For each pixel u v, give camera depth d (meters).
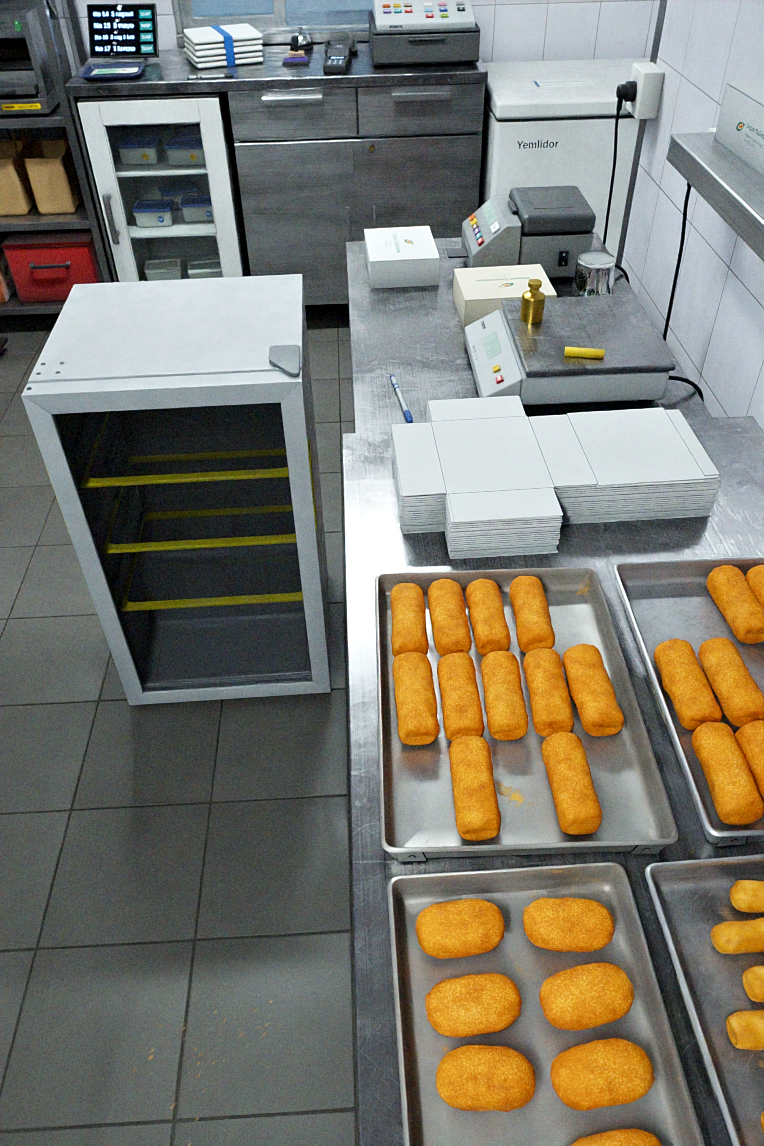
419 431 1.182
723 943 0.692
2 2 2.920
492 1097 0.600
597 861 0.769
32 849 1.758
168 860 1.734
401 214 3.128
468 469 1.113
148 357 1.536
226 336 1.591
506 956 0.706
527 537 1.061
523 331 1.429
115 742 1.955
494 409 1.221
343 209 3.106
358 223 3.138
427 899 0.743
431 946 0.687
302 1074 1.438
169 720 1.999
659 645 0.923
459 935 0.686
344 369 3.213
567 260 1.719
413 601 0.965
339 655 2.141
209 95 2.857
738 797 0.771
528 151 2.906
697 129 1.517
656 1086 0.634
